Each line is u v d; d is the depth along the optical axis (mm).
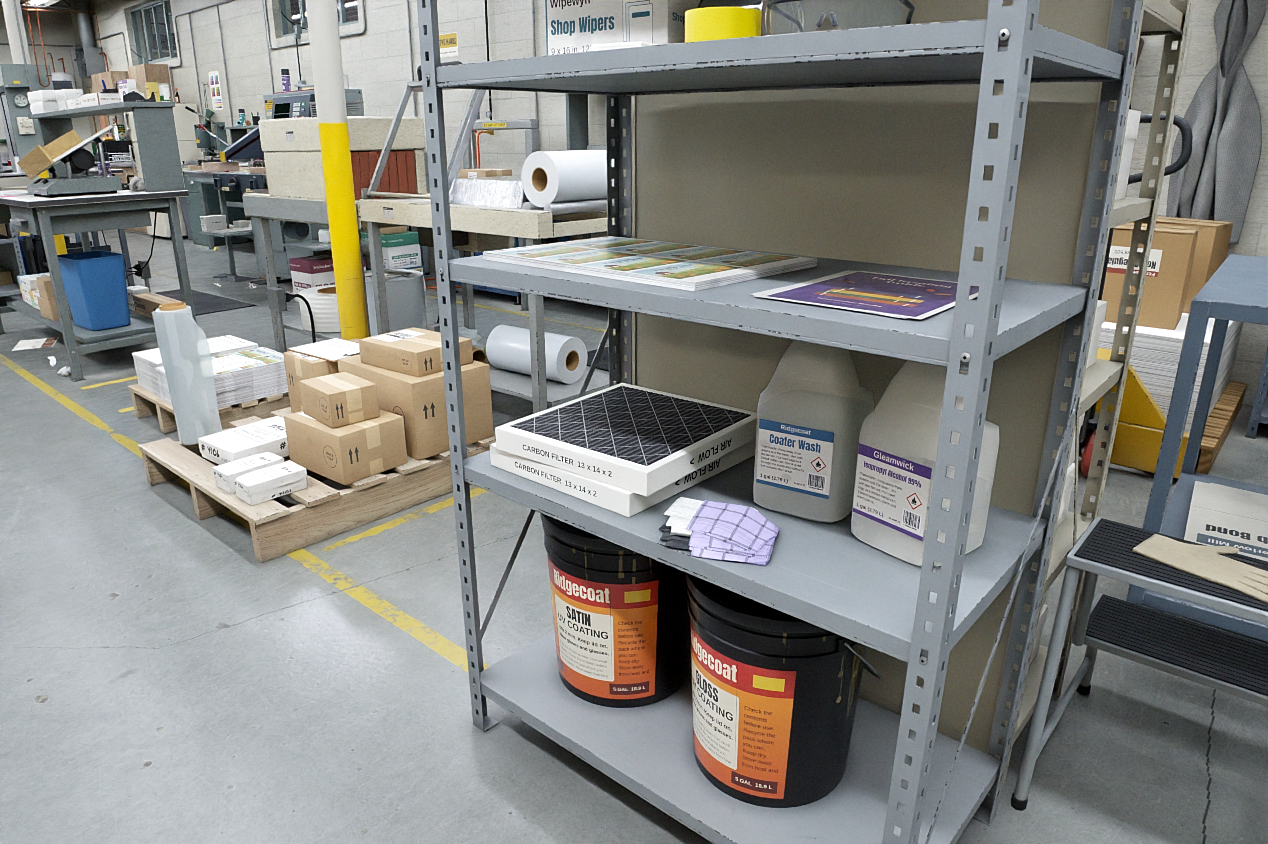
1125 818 1428
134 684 1799
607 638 1497
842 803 1323
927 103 1268
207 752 1599
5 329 5289
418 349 2674
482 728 1666
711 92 1518
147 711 1713
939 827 1272
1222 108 3376
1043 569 1268
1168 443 1704
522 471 1423
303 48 8050
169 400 3269
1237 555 1309
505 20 6146
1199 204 3505
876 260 1390
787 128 1436
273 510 2333
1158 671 1831
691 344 1701
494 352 3452
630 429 1417
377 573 2277
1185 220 3333
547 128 6142
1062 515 1600
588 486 1319
